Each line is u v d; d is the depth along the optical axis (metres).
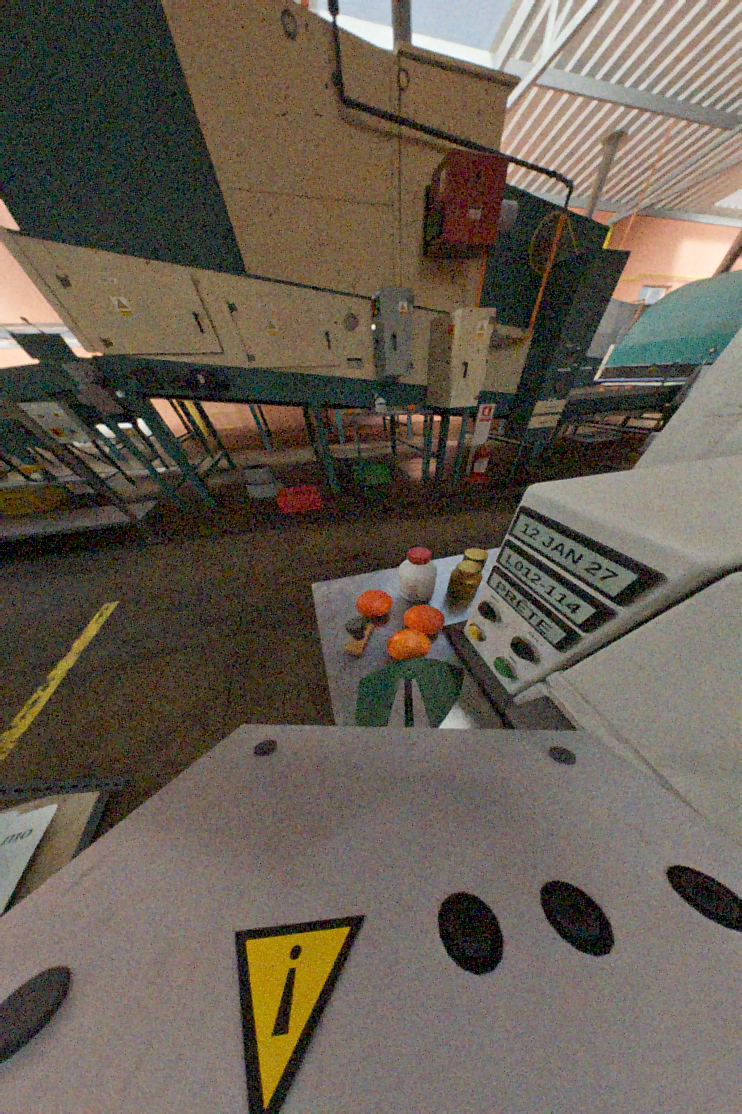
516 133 3.920
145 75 1.224
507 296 2.219
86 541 2.245
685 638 0.120
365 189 1.615
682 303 3.573
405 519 2.402
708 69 3.402
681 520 0.126
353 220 1.692
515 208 1.633
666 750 0.145
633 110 3.785
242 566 1.862
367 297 1.861
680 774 0.142
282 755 0.071
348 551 1.982
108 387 2.790
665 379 3.133
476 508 2.553
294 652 1.254
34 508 2.247
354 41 1.285
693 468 0.191
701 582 0.112
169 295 1.605
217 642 1.317
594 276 1.876
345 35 1.269
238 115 1.343
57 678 1.179
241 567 1.852
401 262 1.882
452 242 1.647
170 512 2.710
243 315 1.752
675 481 0.170
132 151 1.346
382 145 1.518
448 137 1.507
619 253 1.816
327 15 2.674
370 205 1.666
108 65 1.188
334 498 2.889
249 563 1.896
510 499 2.710
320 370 2.115
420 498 2.811
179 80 1.251
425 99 1.441
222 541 2.170
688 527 0.120
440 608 0.428
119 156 1.347
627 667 0.151
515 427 2.822
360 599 0.394
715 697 0.116
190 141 1.367
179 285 1.587
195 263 1.660
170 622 1.439
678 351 3.596
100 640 1.351
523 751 0.072
